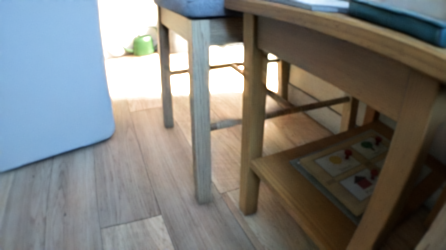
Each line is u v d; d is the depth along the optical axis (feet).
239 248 1.846
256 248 1.842
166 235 1.947
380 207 0.832
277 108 3.765
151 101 4.006
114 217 2.072
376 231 0.856
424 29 0.545
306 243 1.850
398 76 0.711
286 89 3.693
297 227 1.995
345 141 1.987
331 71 0.997
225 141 3.072
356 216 1.334
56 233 1.844
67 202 2.174
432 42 0.530
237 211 2.173
